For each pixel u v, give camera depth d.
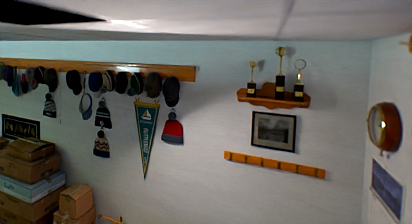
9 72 3.163
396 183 1.235
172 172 2.267
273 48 1.880
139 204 2.430
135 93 2.313
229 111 2.033
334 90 1.716
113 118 2.547
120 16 0.913
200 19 0.918
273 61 1.882
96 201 2.668
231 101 2.025
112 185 2.570
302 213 1.815
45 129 2.996
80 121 2.745
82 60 2.715
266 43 1.901
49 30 1.564
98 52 2.616
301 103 1.707
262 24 1.019
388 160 1.332
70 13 0.878
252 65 1.868
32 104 3.090
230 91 2.027
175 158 2.252
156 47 2.315
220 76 2.060
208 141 2.115
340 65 1.699
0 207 2.692
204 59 2.117
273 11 0.733
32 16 0.975
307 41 1.781
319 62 1.752
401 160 1.206
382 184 1.381
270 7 0.678
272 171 1.898
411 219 1.098
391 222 1.257
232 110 2.022
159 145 2.321
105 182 2.609
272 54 1.884
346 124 1.690
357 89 1.660
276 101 1.775
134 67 2.403
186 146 2.203
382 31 1.149
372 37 1.443
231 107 2.025
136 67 2.393
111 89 2.491
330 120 1.729
